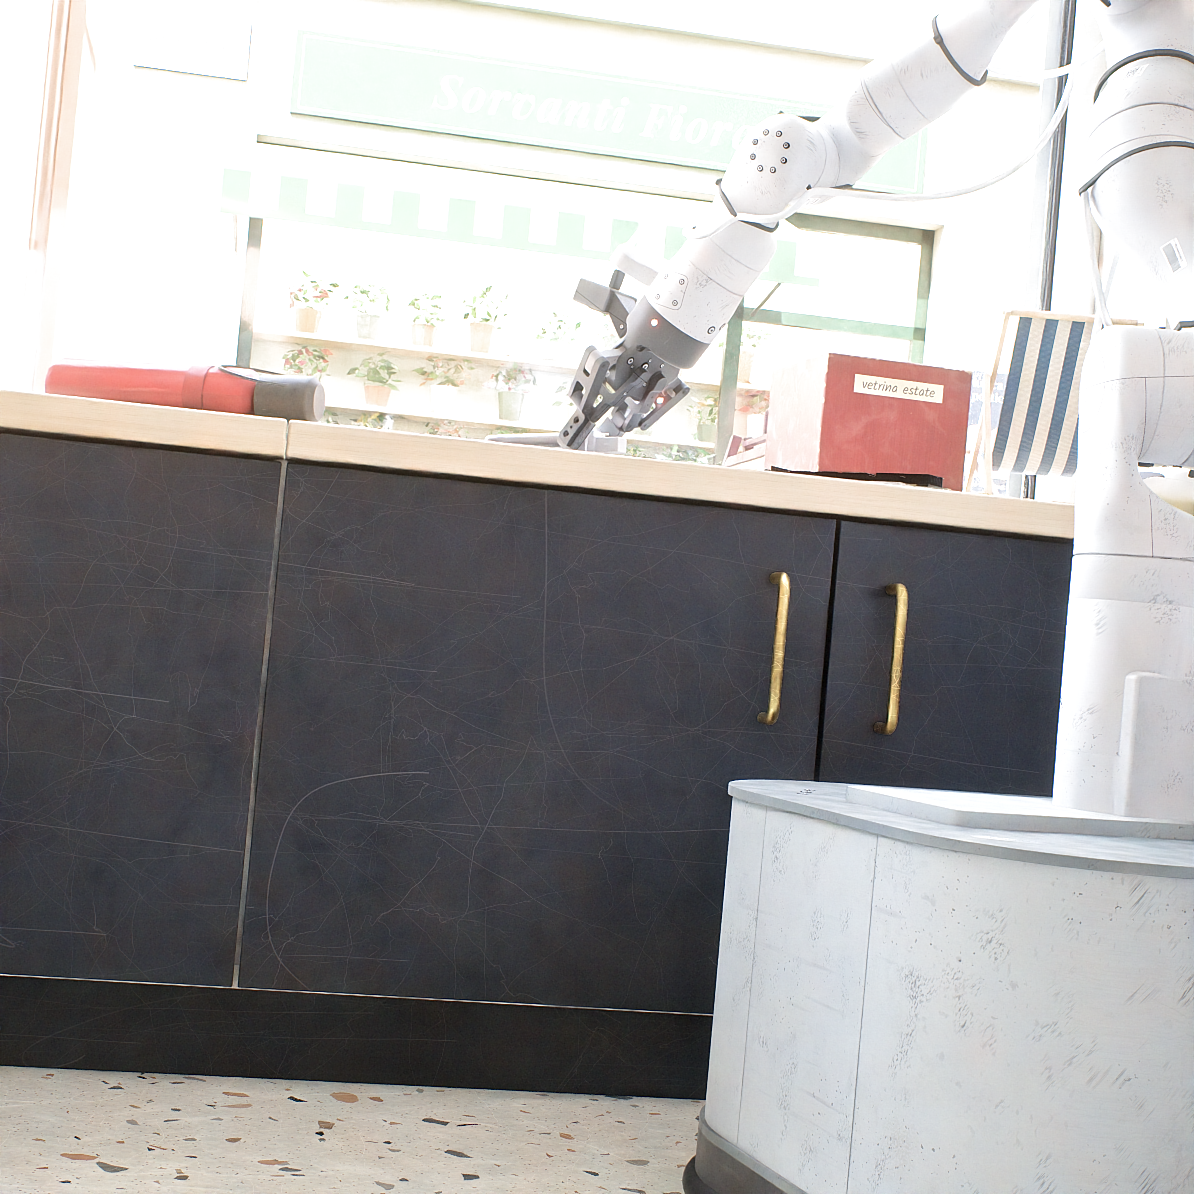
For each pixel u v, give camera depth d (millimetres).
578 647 1598
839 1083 1156
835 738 1636
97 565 1531
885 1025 1112
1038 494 2297
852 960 1155
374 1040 1616
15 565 1520
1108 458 1263
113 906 1531
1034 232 2553
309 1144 1415
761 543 1626
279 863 1554
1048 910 1043
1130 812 1241
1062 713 1293
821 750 1634
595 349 1679
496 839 1585
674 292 1664
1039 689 1668
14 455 1520
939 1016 1075
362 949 1565
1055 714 1670
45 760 1523
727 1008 1311
